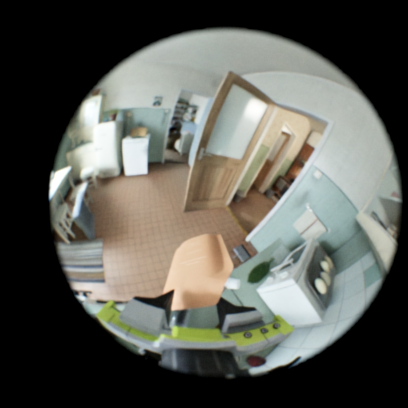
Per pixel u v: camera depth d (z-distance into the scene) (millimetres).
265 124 1156
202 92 1605
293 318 232
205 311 296
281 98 841
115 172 1436
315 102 536
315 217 847
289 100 774
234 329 52
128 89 612
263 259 612
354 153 417
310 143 2321
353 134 349
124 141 1167
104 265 545
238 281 121
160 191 1820
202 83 1395
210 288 120
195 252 199
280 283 323
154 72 632
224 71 1074
